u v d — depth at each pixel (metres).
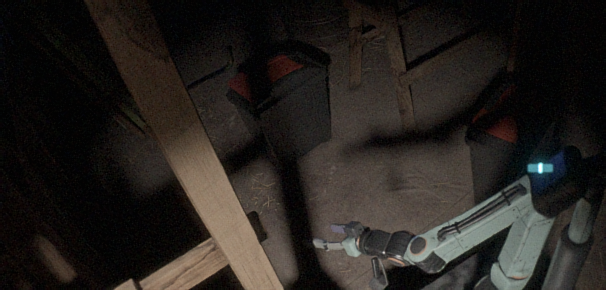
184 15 4.084
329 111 2.840
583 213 0.579
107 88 2.322
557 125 2.391
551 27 2.969
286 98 2.305
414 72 2.427
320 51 3.276
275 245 2.268
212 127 2.953
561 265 0.658
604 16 2.122
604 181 0.528
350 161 2.539
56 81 3.830
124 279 2.286
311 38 3.274
